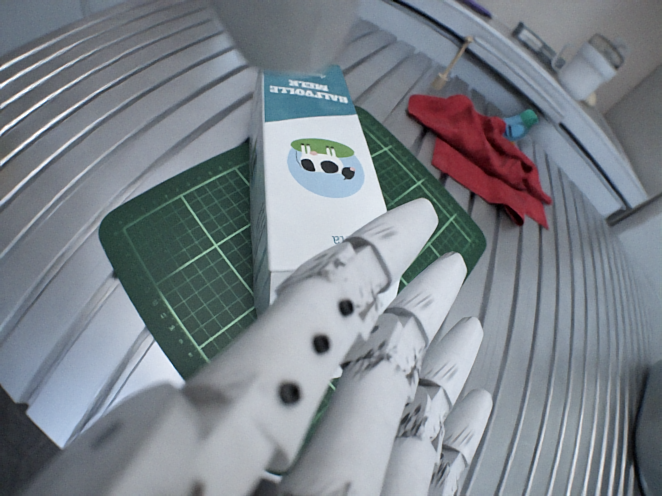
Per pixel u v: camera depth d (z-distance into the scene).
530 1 0.671
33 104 0.186
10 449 0.438
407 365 0.059
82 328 0.151
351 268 0.052
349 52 0.388
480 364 0.227
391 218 0.065
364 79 0.360
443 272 0.076
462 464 0.061
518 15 0.733
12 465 0.421
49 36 0.228
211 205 0.207
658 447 0.209
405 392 0.051
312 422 0.166
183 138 0.228
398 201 0.270
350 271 0.052
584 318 0.316
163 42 0.278
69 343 0.143
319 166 0.162
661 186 0.451
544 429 0.218
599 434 0.240
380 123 0.317
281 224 0.139
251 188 0.199
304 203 0.148
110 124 0.208
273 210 0.140
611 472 0.223
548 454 0.206
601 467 0.220
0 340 0.118
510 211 0.339
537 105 0.481
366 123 0.308
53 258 0.150
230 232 0.203
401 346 0.059
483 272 0.274
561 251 0.358
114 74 0.234
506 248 0.305
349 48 0.395
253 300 0.189
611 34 0.583
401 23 0.530
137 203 0.187
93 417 0.130
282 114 0.172
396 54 0.444
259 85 0.193
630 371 0.321
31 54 0.211
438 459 0.054
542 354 0.258
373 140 0.298
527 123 0.388
